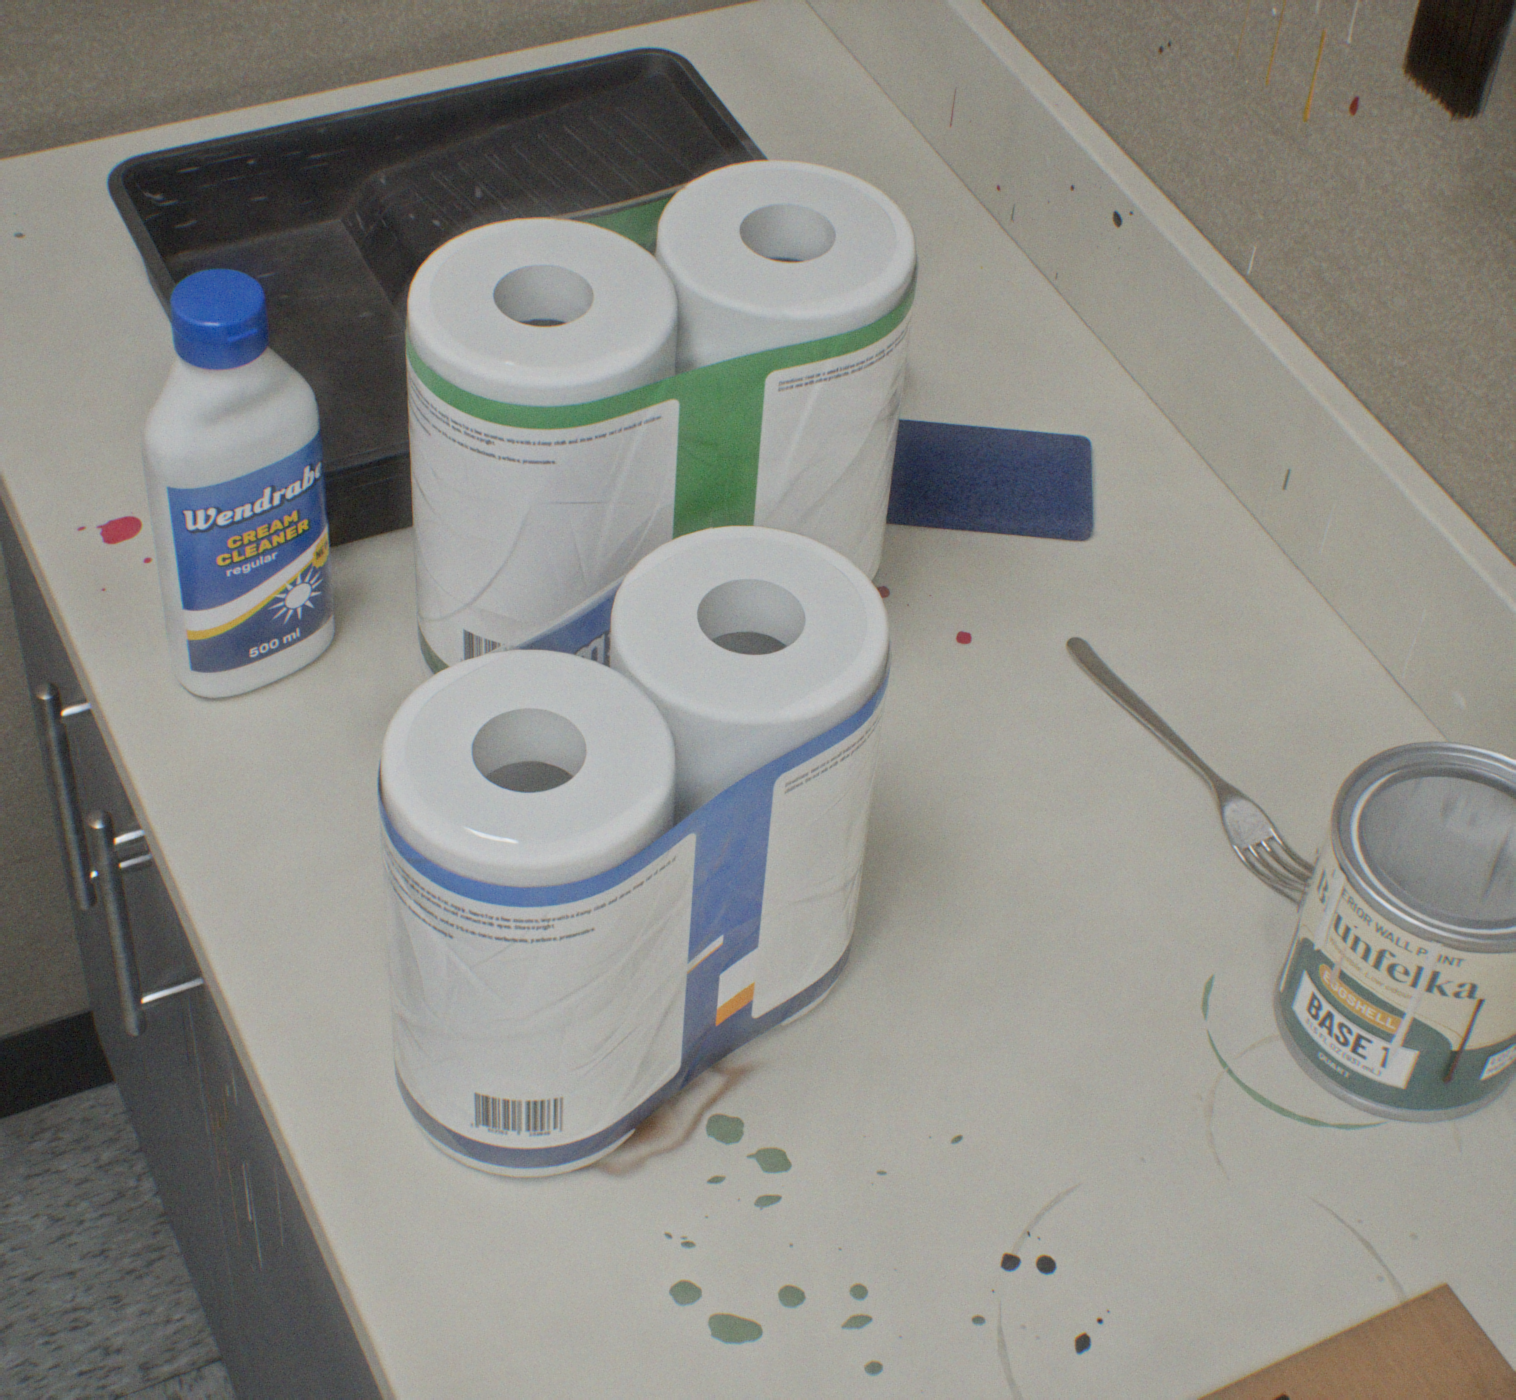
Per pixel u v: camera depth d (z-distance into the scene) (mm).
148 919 1569
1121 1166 1114
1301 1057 1152
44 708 1363
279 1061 1126
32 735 1893
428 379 1114
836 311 1134
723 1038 1113
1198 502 1403
